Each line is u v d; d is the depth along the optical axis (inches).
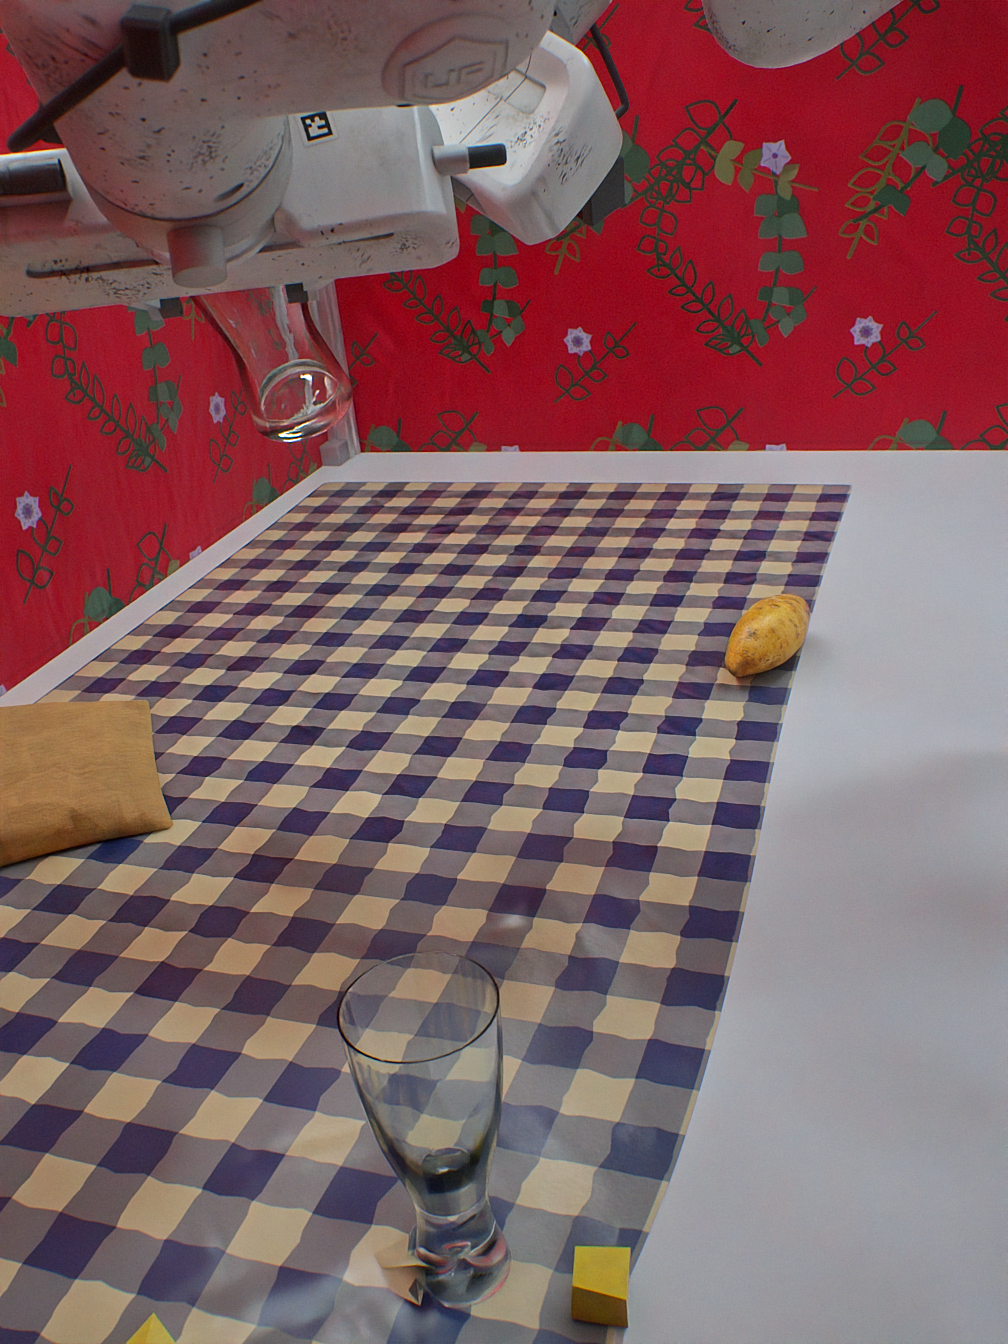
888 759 33.20
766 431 57.69
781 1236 20.52
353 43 13.33
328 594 47.83
